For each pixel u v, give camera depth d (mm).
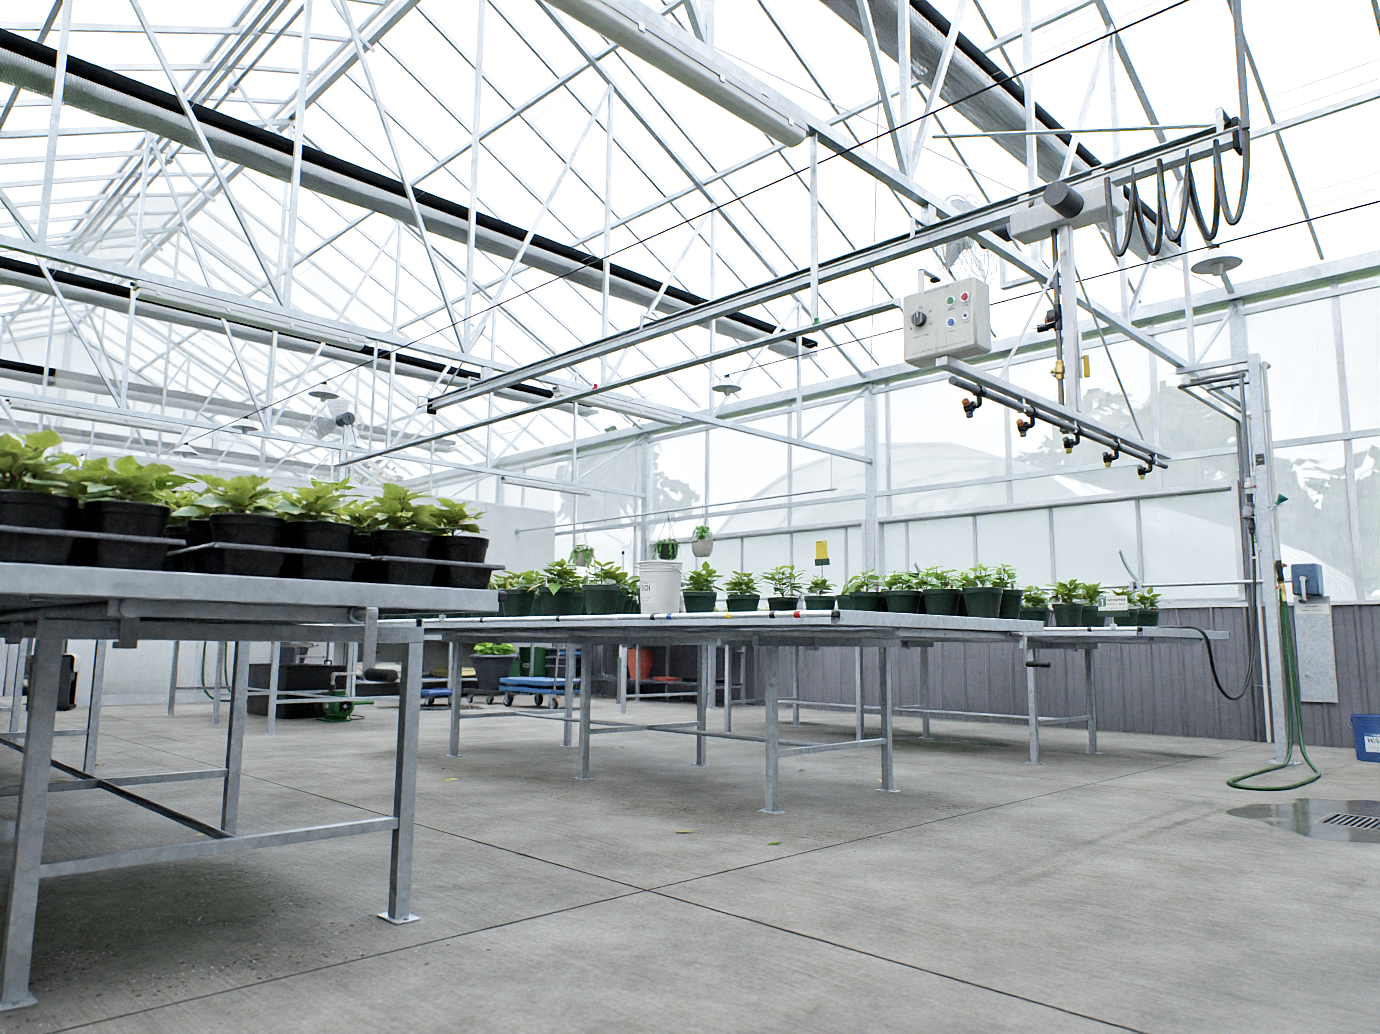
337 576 1821
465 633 5202
